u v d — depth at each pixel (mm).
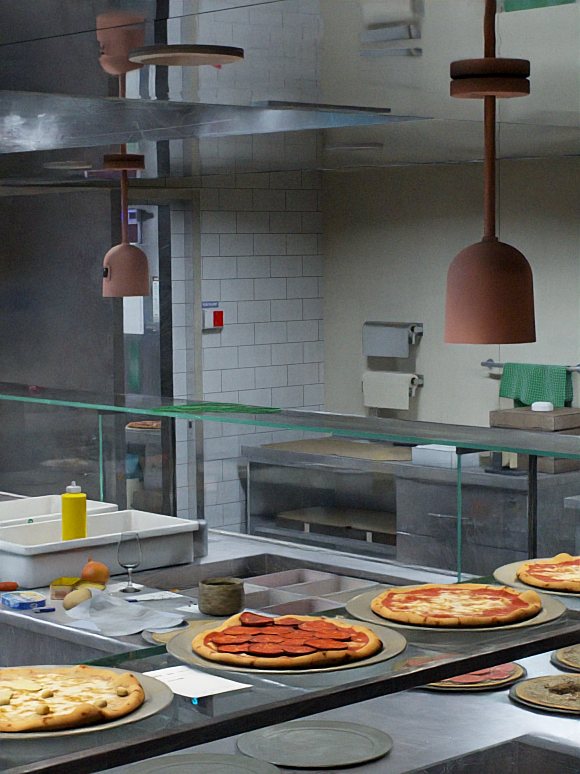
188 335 7890
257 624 2210
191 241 7832
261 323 8221
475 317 2486
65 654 4273
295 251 8346
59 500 5580
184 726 1827
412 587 2503
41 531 5058
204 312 7933
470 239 7773
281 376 8328
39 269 6606
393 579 4809
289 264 8324
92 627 4207
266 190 8196
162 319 7904
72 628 4208
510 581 2553
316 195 8421
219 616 4314
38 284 6621
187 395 7923
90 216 6220
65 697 1893
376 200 8184
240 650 2098
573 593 2476
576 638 2262
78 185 7454
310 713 1936
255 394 8220
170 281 7844
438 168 7885
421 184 7968
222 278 8039
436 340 7962
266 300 8235
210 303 7993
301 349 8409
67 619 4304
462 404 7871
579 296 7349
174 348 7866
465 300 2494
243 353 8153
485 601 2383
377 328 8118
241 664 2060
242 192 8094
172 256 7829
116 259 4875
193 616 4325
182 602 4494
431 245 7947
